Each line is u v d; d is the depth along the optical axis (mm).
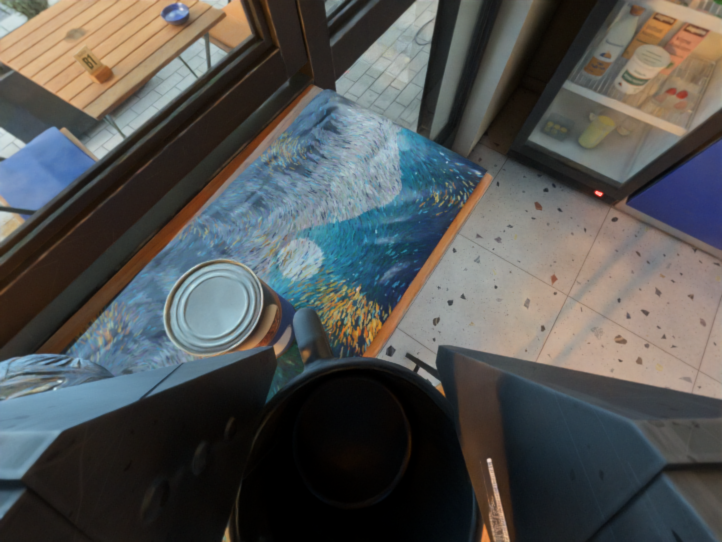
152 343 325
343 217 373
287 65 408
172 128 334
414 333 1363
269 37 374
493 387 75
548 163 1512
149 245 367
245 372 91
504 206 1582
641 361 1300
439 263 1479
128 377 63
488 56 1191
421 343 1347
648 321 1359
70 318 338
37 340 330
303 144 415
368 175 394
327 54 458
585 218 1547
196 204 386
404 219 371
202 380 66
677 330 1342
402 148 403
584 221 1541
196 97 338
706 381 1267
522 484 61
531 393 58
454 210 373
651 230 1515
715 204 1224
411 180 389
